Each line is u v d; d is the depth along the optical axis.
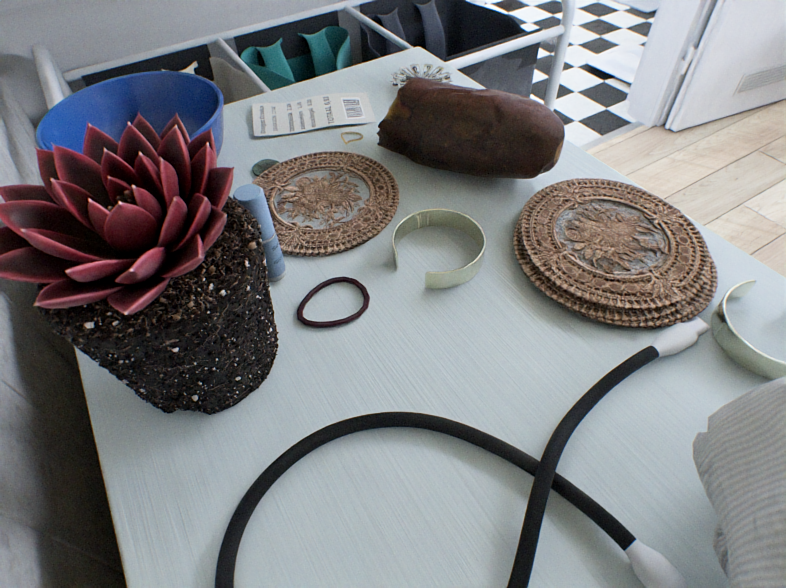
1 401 0.277
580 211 0.338
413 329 0.293
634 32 2.289
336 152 0.408
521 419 0.254
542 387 0.265
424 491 0.231
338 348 0.286
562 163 0.397
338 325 0.295
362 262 0.331
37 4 0.676
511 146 0.341
